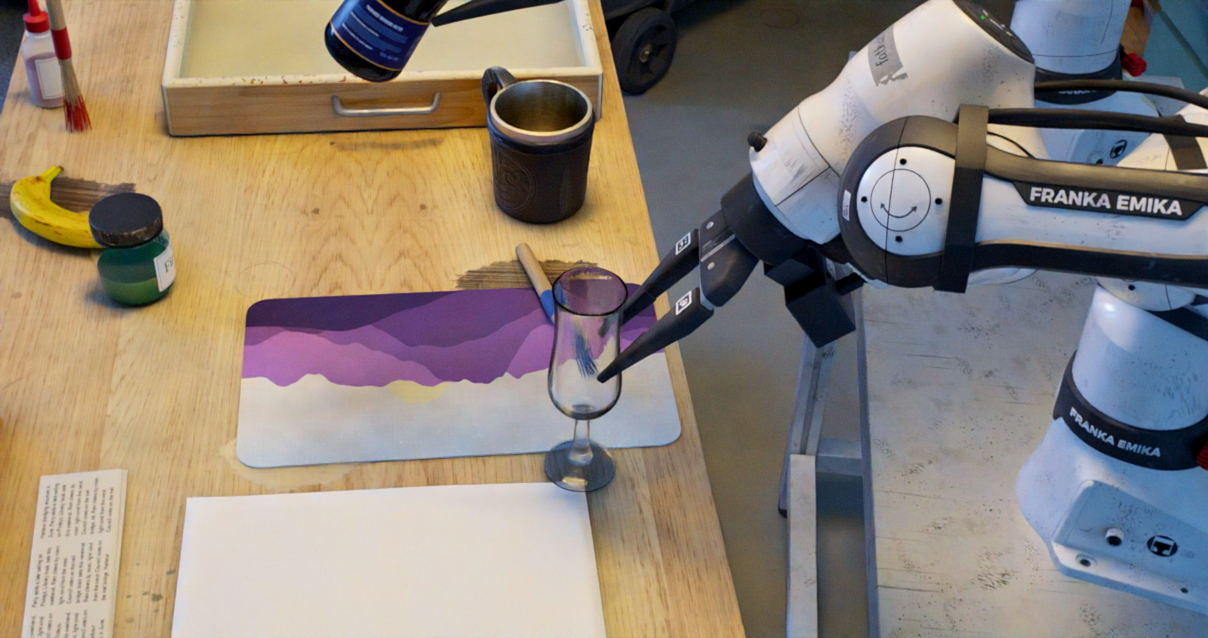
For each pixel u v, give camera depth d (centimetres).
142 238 135.5
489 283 143.8
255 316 138.9
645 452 128.7
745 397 260.3
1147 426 124.9
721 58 338.1
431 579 117.4
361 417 130.1
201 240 146.9
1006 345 153.4
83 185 152.4
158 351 135.4
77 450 126.4
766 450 251.4
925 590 130.2
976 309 157.2
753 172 109.6
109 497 122.4
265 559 118.2
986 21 100.1
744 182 109.8
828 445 232.9
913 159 92.3
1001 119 92.5
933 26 100.7
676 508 124.3
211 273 143.4
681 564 120.1
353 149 158.6
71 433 127.8
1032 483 136.1
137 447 126.9
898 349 152.3
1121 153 173.4
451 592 116.6
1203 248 86.8
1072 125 92.7
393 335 137.8
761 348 269.4
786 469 233.7
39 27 156.7
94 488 123.0
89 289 141.1
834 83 105.9
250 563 117.8
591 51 162.3
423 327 138.7
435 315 140.0
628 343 138.2
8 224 147.5
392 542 119.9
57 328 137.1
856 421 257.1
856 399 261.0
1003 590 130.6
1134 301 111.3
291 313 139.4
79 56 169.3
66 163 155.0
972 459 141.7
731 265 109.6
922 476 139.9
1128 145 173.1
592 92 161.0
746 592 229.8
